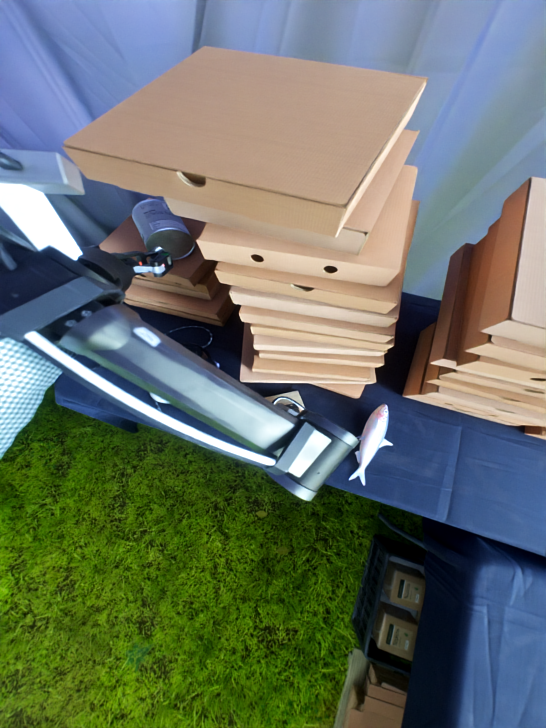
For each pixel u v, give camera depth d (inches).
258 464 7.67
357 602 40.88
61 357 5.68
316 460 8.88
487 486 23.26
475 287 16.74
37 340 5.58
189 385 7.42
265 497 47.26
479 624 19.58
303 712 36.33
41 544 45.19
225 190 10.18
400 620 35.80
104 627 40.46
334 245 12.32
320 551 44.30
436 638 20.80
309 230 10.74
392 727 33.40
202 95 12.28
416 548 43.35
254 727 36.12
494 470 23.77
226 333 29.81
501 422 24.76
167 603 41.48
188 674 38.53
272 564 43.27
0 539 45.32
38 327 5.62
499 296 12.20
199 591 42.36
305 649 38.66
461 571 21.39
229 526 45.91
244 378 23.96
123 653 39.30
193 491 47.84
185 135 10.95
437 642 20.60
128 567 43.72
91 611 41.40
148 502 47.53
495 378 16.98
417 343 28.87
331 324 16.68
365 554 43.39
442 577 22.29
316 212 9.71
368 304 14.23
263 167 9.98
